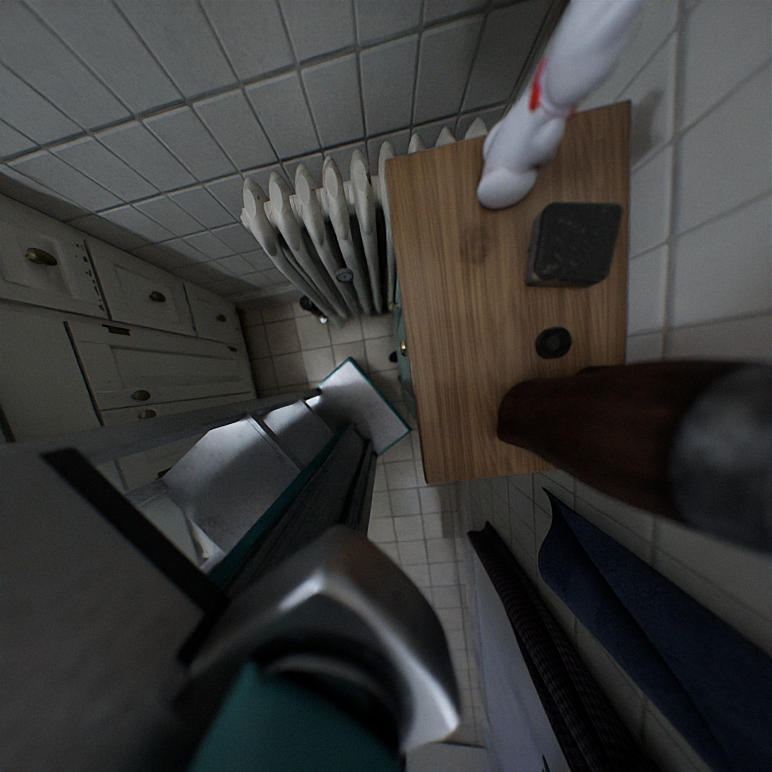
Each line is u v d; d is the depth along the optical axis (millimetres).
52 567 120
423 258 231
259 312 1040
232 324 892
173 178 393
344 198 360
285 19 242
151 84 275
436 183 219
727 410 88
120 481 464
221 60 265
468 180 216
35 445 179
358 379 918
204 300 767
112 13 221
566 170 209
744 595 183
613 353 234
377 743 116
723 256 168
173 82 276
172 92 285
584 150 205
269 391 1105
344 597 111
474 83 326
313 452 718
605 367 212
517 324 236
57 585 118
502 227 221
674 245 194
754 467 79
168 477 473
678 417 99
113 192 400
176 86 280
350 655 115
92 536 139
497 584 562
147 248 552
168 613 143
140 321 548
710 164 167
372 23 255
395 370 1041
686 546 217
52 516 132
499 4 255
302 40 259
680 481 97
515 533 577
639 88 201
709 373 101
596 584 287
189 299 703
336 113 337
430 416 260
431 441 265
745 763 157
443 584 1229
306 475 444
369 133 372
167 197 427
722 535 94
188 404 647
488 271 229
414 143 334
